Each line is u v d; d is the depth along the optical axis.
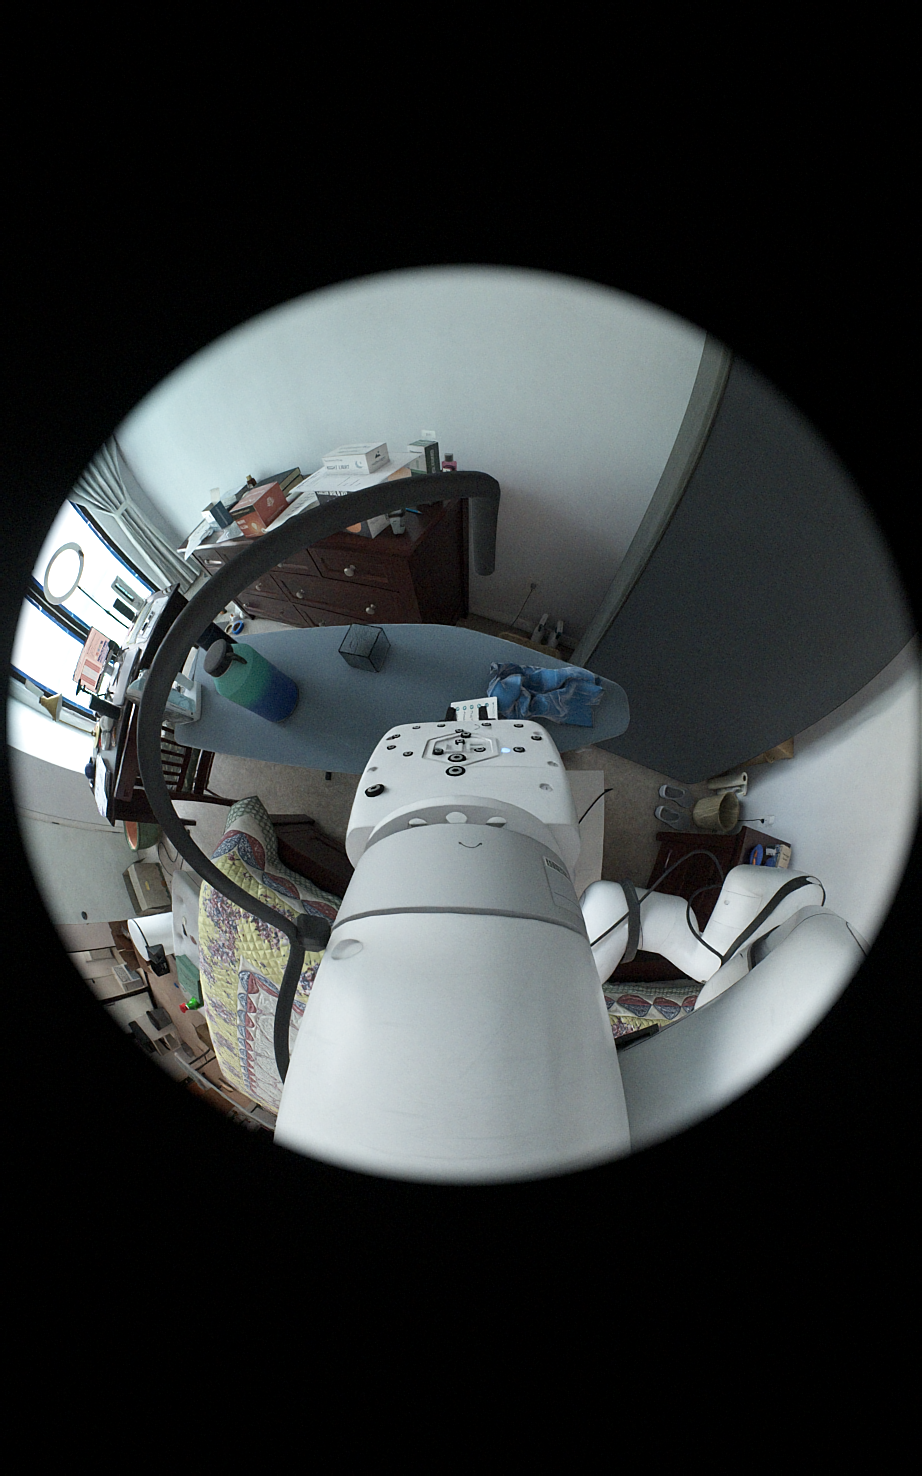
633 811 1.281
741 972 0.061
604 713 0.611
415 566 0.738
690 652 0.643
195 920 0.679
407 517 0.643
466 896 0.051
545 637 1.523
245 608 1.447
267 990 0.379
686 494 0.309
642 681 0.839
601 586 1.027
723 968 0.080
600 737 0.598
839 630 0.213
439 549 0.863
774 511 0.187
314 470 0.795
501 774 0.117
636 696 0.913
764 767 0.985
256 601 1.299
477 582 1.324
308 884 0.747
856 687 0.229
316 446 0.658
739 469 0.176
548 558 1.014
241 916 0.455
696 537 0.377
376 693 0.625
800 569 0.229
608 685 0.629
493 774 0.117
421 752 0.140
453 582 1.146
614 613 0.678
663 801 1.288
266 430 0.509
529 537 0.948
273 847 0.777
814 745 0.613
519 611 1.420
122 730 0.638
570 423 0.438
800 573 0.236
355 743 0.595
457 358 0.283
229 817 0.719
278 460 0.710
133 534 0.703
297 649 0.660
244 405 0.309
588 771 0.633
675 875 0.933
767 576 0.319
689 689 0.757
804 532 0.154
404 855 0.065
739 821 1.061
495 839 0.070
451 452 0.665
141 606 0.826
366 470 0.438
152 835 1.033
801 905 0.072
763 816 0.875
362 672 0.639
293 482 0.735
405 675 0.635
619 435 0.408
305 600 1.106
